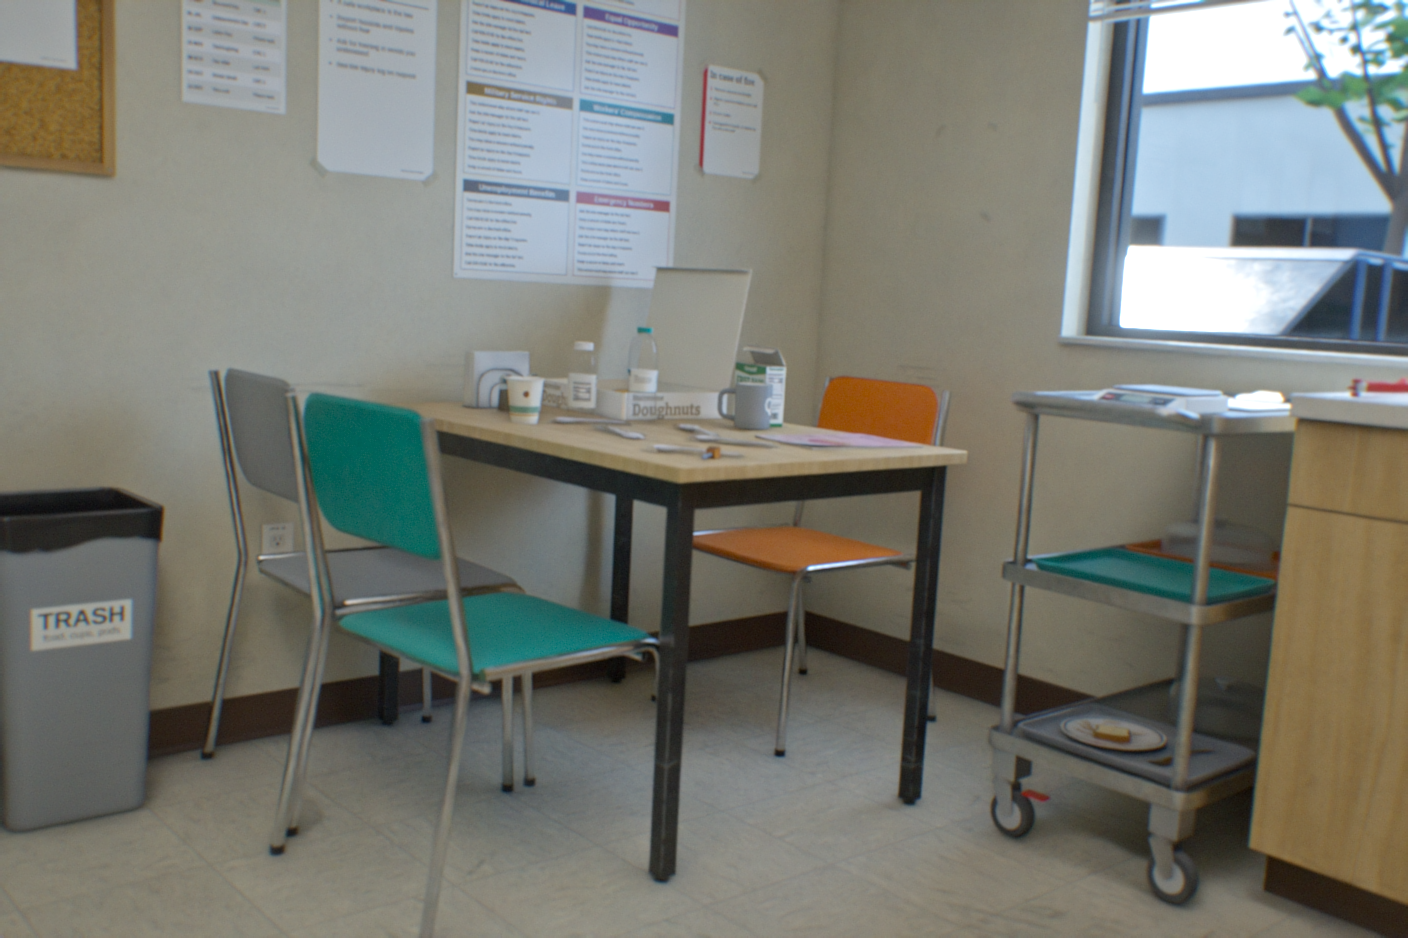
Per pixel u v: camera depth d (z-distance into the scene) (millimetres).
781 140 3794
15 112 2528
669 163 3547
